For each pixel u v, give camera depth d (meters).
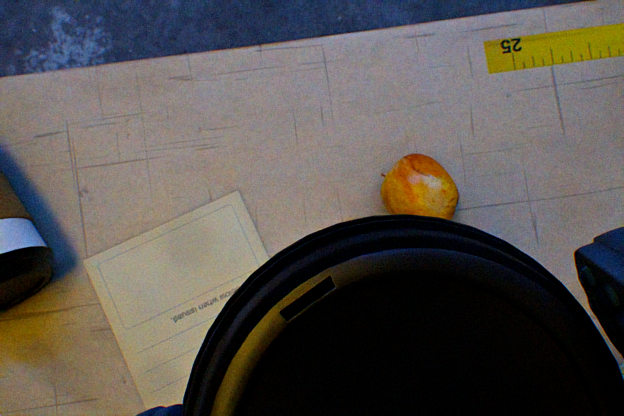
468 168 0.392
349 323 0.080
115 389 0.375
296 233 0.386
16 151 0.388
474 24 0.401
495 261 0.079
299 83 0.395
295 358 0.079
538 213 0.390
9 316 0.378
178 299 0.379
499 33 0.401
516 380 0.080
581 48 0.400
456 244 0.080
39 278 0.359
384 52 0.398
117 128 0.390
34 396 0.374
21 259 0.331
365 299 0.080
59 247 0.383
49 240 0.383
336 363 0.079
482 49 0.399
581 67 0.399
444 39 0.400
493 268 0.079
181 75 0.394
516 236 0.388
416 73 0.397
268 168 0.390
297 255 0.089
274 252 0.385
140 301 0.379
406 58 0.398
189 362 0.376
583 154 0.394
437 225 0.090
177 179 0.388
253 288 0.088
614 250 0.083
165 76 0.394
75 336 0.378
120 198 0.386
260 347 0.077
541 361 0.080
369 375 0.079
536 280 0.080
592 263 0.083
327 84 0.395
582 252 0.087
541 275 0.081
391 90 0.396
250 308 0.081
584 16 0.403
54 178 0.387
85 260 0.381
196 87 0.394
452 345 0.080
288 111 0.393
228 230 0.384
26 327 0.378
